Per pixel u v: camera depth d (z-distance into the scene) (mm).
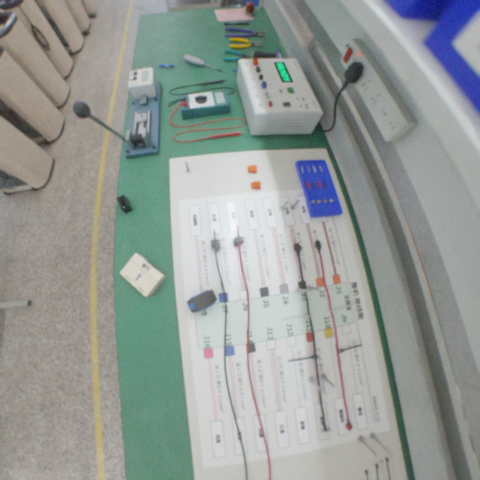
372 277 481
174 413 398
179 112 643
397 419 381
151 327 455
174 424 391
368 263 492
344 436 364
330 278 468
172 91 677
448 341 276
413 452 335
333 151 565
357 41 357
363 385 394
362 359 411
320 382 400
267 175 550
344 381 399
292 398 392
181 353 438
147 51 763
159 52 758
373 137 400
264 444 365
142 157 590
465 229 242
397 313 388
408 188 335
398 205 454
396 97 306
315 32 517
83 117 334
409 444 345
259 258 485
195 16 853
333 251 487
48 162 1463
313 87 599
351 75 364
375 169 498
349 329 432
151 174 571
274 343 429
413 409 341
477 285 231
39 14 1426
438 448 287
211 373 412
